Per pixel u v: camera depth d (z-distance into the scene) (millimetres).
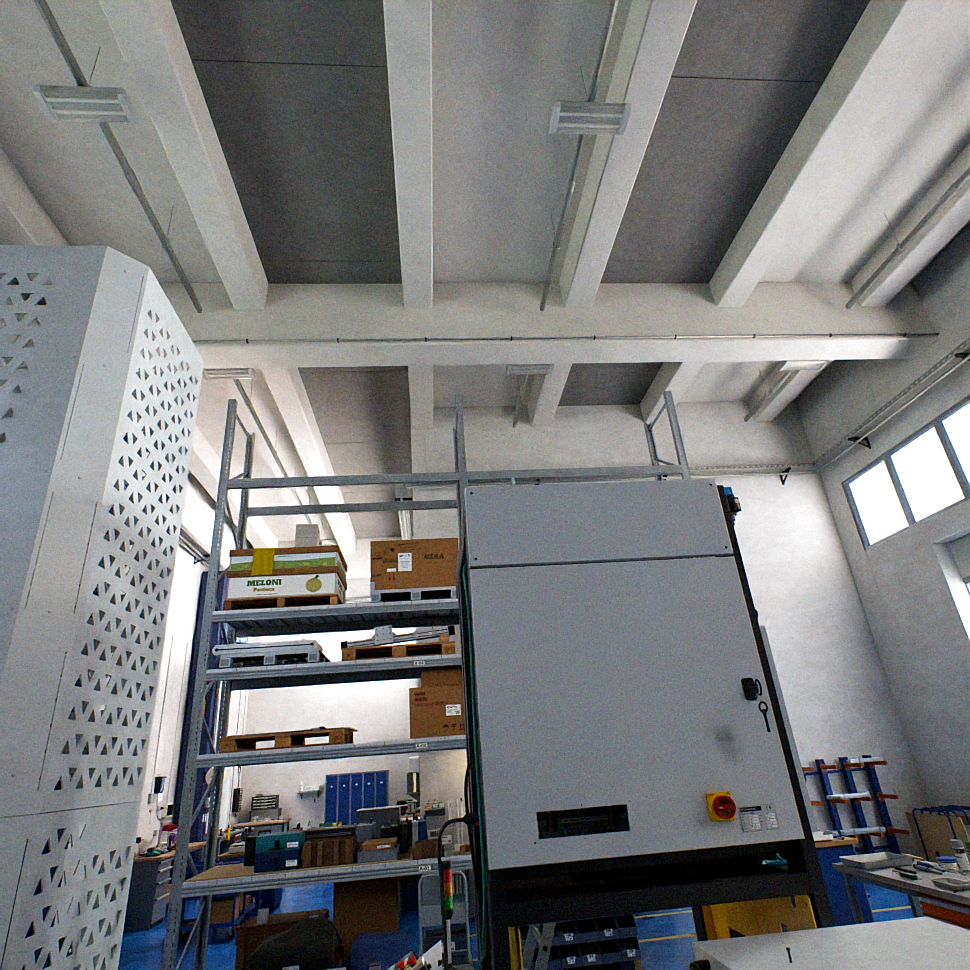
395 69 5238
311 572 6772
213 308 7745
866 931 1425
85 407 1652
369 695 16297
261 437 11637
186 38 5280
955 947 1280
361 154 6398
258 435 11561
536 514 1889
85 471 1600
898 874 4336
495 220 7352
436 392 10668
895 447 9378
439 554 6984
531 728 1630
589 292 7967
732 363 10525
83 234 7097
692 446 11199
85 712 1497
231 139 6143
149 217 6203
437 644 6579
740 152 6711
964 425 8274
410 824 9322
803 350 8529
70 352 1688
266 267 7721
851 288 8769
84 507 1570
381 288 8093
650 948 6168
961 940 1319
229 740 6020
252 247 7273
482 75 5782
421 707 6268
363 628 7369
